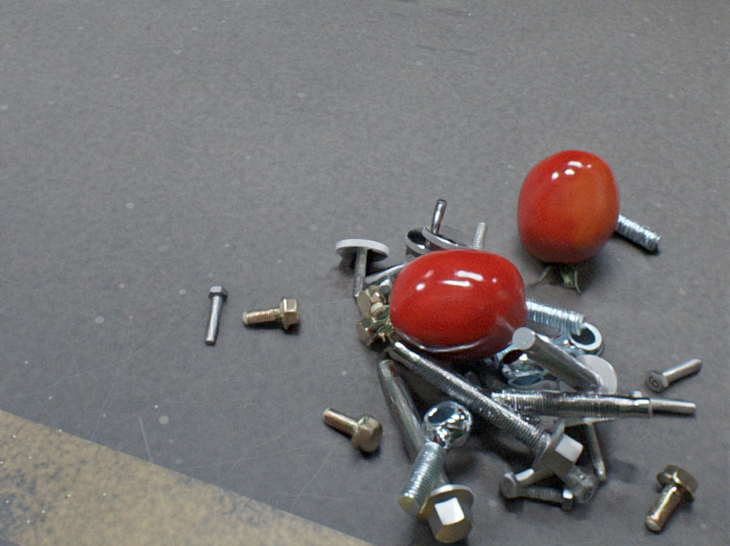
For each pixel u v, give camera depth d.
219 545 0.400
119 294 0.496
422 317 0.424
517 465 0.436
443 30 0.694
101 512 0.408
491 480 0.429
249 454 0.432
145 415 0.444
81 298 0.493
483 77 0.654
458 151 0.595
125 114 0.604
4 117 0.595
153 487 0.417
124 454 0.428
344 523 0.410
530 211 0.505
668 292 0.518
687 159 0.601
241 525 0.407
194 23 0.683
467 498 0.402
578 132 0.615
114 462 0.425
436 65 0.662
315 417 0.448
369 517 0.413
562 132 0.614
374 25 0.694
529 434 0.415
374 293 0.486
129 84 0.627
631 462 0.441
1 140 0.579
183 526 0.405
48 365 0.461
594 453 0.432
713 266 0.534
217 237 0.529
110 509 0.409
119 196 0.549
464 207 0.558
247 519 0.409
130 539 0.400
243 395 0.454
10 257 0.511
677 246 0.544
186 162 0.574
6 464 0.422
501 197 0.566
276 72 0.646
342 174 0.573
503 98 0.638
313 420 0.446
